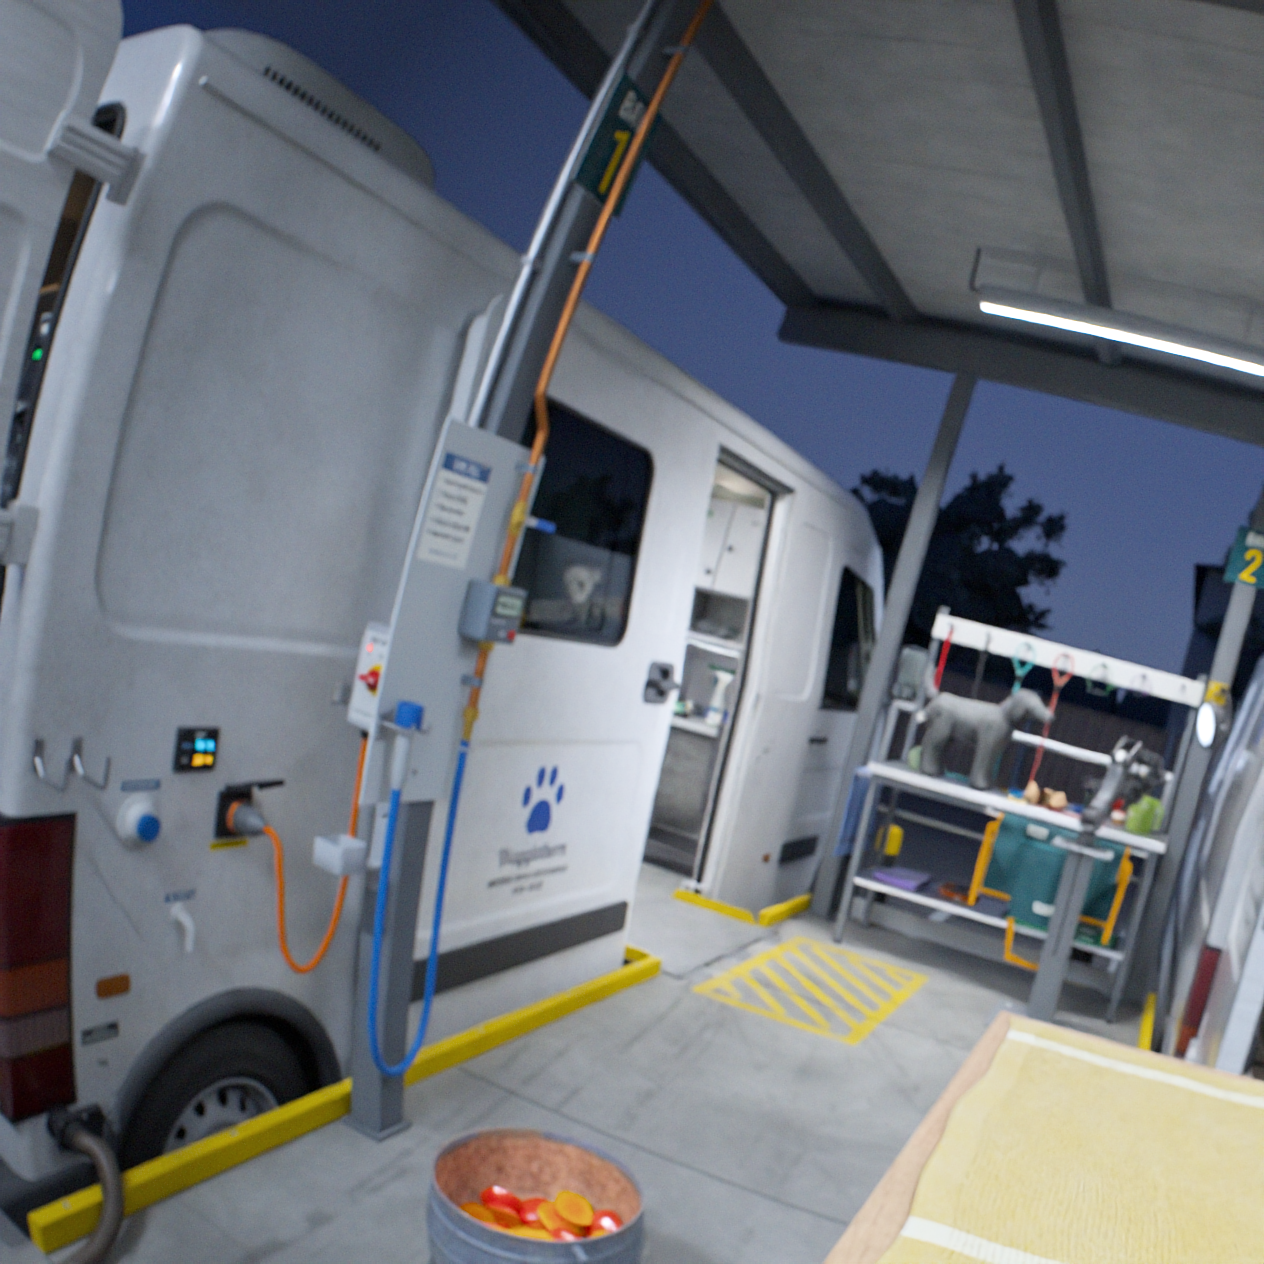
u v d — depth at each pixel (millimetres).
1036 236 3690
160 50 939
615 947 3316
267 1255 1280
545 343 1747
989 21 2300
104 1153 1126
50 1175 1128
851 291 4715
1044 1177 818
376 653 1644
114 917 1300
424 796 1777
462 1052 2252
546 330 1735
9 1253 878
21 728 1026
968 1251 665
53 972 1145
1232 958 2770
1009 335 4944
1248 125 2599
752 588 4333
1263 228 3219
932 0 2236
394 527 1945
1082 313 3868
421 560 1592
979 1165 803
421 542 1576
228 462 1400
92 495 1083
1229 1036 2317
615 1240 1397
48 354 967
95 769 1210
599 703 2850
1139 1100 1065
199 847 1514
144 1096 1418
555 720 2633
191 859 1496
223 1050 1643
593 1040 2698
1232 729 8074
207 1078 1597
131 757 1296
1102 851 4085
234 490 1434
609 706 2914
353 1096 1780
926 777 4488
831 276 4546
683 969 3520
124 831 1298
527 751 2541
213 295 1239
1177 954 5142
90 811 1212
